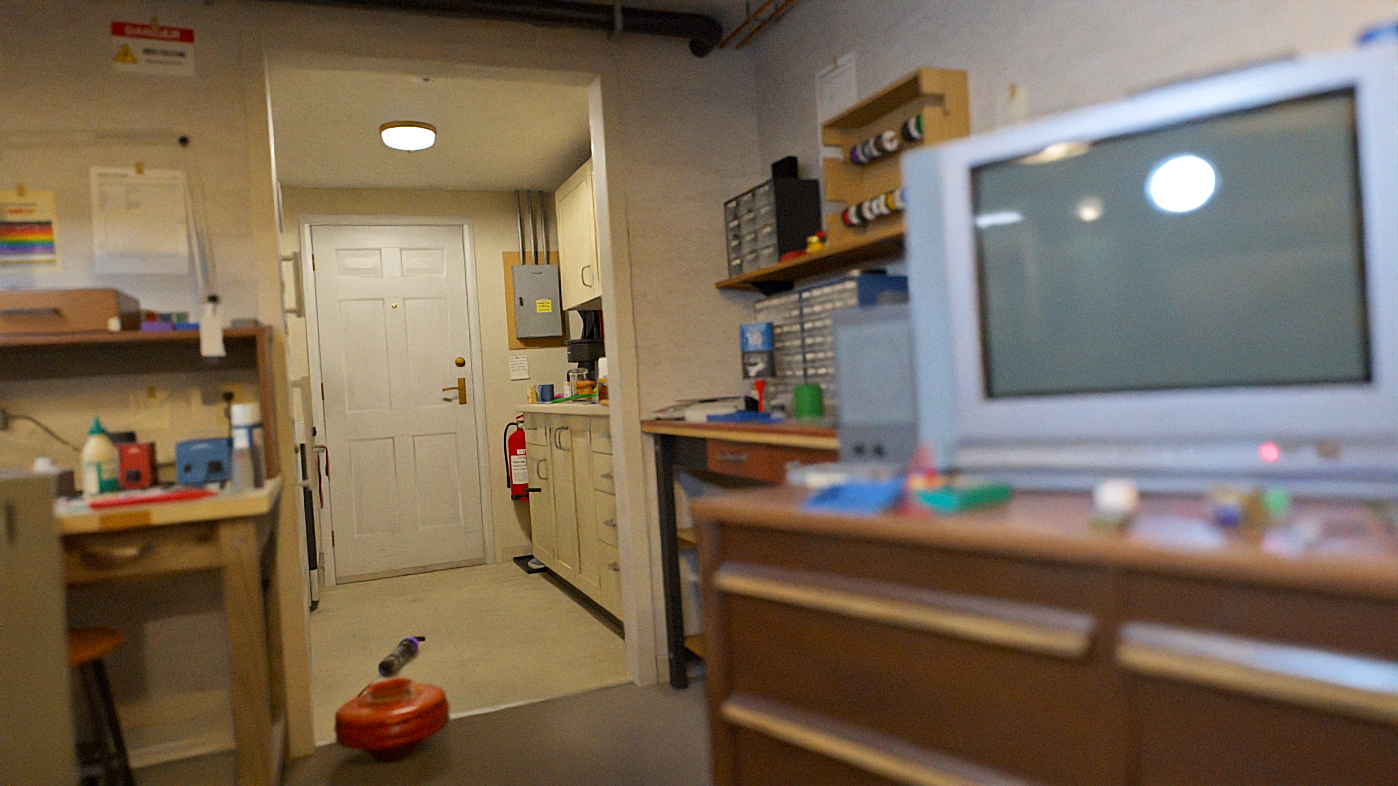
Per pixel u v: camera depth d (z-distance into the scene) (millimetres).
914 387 1425
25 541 1203
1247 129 1023
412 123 3813
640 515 2924
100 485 1875
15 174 2305
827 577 1172
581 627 3692
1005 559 978
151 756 2090
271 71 3148
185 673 2433
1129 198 1105
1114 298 1121
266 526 2233
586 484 3731
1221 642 819
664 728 2557
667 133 2990
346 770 2411
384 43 2644
